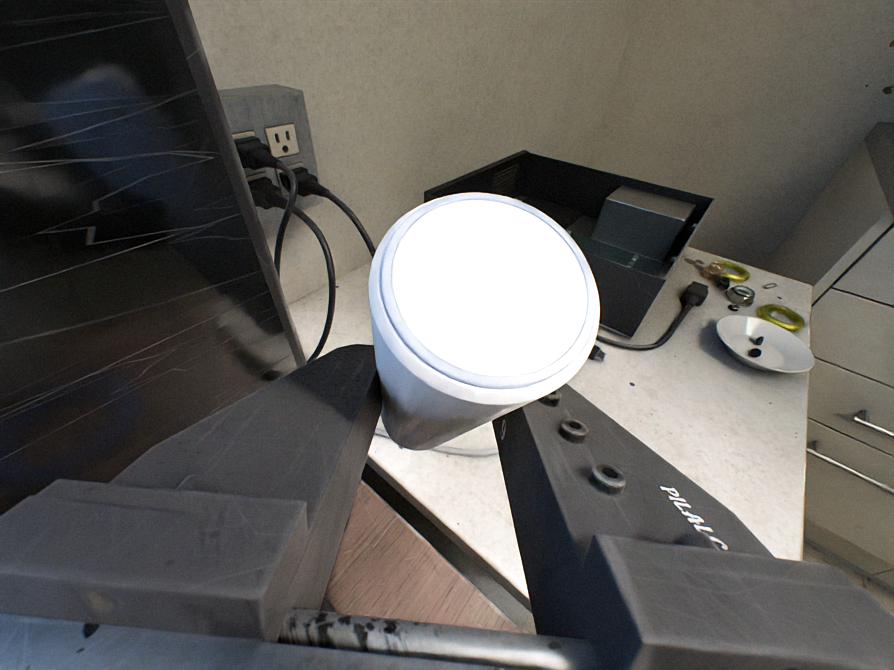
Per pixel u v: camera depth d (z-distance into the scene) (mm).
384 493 860
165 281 133
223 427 70
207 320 153
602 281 460
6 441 118
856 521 826
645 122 1147
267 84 383
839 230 694
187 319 146
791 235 1017
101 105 100
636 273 427
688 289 544
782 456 362
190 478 50
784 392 425
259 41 360
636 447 80
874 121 862
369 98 487
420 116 574
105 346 128
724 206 1129
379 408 118
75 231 108
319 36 401
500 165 699
